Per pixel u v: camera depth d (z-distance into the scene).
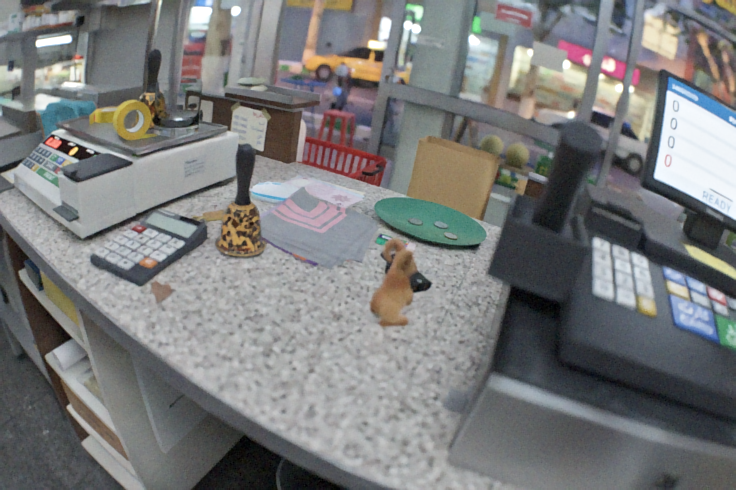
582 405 0.252
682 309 0.299
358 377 0.396
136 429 0.676
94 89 1.014
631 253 0.373
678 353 0.258
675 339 0.271
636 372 0.258
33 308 0.724
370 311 0.497
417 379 0.406
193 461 0.913
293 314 0.469
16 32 0.903
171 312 0.427
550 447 0.261
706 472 0.201
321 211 0.715
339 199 0.797
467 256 0.678
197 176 0.693
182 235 0.543
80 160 0.569
